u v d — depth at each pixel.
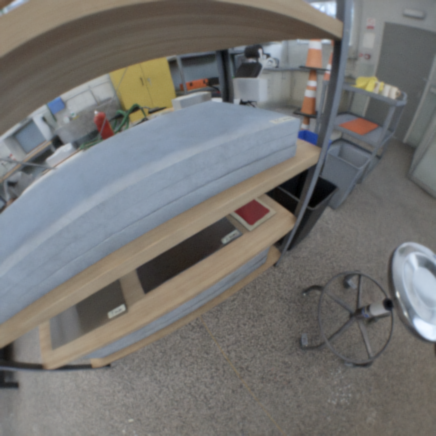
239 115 0.319
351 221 0.983
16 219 0.238
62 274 0.215
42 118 1.369
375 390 0.358
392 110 0.509
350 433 0.270
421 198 0.941
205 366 0.645
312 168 0.418
